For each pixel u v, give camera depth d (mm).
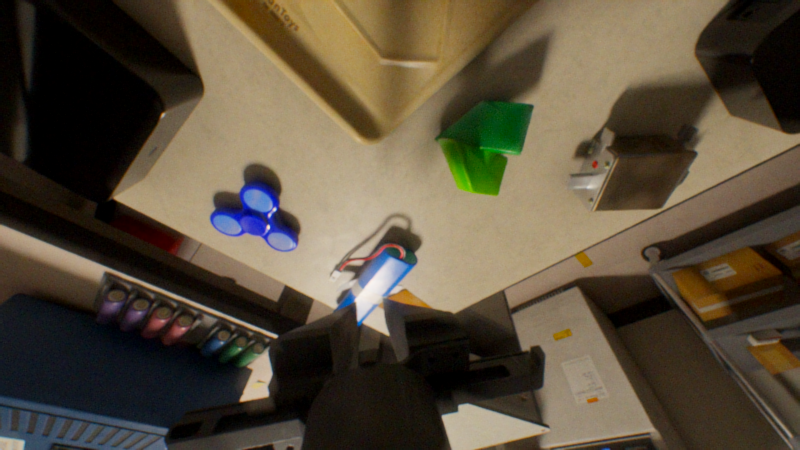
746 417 1274
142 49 149
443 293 312
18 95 149
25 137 165
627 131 188
